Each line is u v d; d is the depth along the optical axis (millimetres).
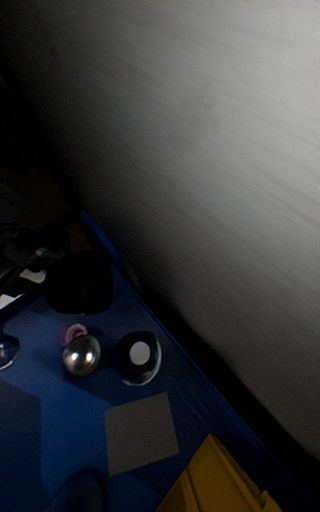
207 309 311
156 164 182
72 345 275
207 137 123
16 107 477
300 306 149
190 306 373
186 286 322
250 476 317
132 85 146
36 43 221
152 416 348
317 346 161
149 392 366
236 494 216
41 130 450
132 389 367
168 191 194
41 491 299
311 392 214
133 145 193
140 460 320
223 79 96
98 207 472
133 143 191
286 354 207
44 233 253
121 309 439
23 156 1803
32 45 232
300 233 113
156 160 179
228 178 129
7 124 1558
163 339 412
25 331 408
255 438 325
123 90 157
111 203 369
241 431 344
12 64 329
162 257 328
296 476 580
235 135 108
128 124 179
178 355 399
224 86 98
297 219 110
